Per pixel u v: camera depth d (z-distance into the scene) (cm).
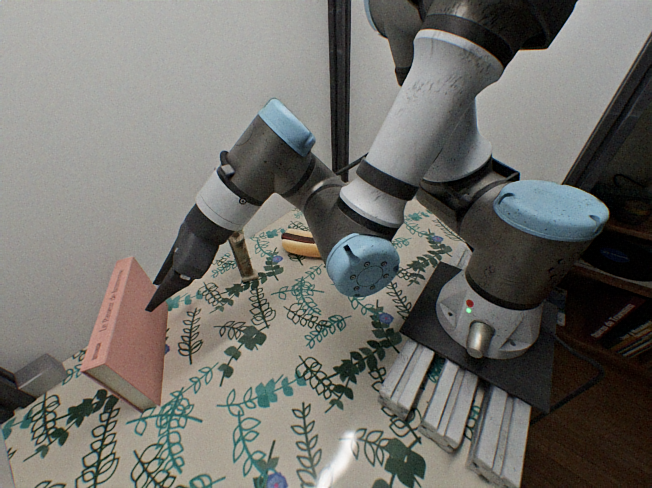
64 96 30.8
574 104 44.9
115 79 33.9
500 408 29.5
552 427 97.7
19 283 33.6
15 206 30.9
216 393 36.2
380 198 19.9
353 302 47.2
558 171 51.2
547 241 23.5
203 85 42.9
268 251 59.8
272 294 49.7
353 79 66.6
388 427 32.0
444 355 34.1
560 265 24.8
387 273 21.9
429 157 18.5
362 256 19.7
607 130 41.5
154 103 38.4
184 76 40.2
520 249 25.3
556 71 44.2
